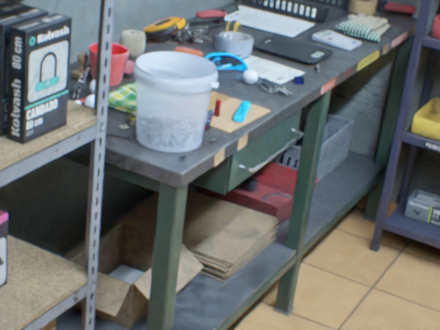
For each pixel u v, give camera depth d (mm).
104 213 3126
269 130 2502
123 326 2572
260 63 2845
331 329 3137
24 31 1748
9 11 1851
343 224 3838
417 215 3640
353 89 3833
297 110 2623
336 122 3771
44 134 1900
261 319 3145
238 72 2750
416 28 3270
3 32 1775
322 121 2886
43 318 2080
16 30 1757
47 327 2240
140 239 2793
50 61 1840
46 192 2775
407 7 3552
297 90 2668
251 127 2378
